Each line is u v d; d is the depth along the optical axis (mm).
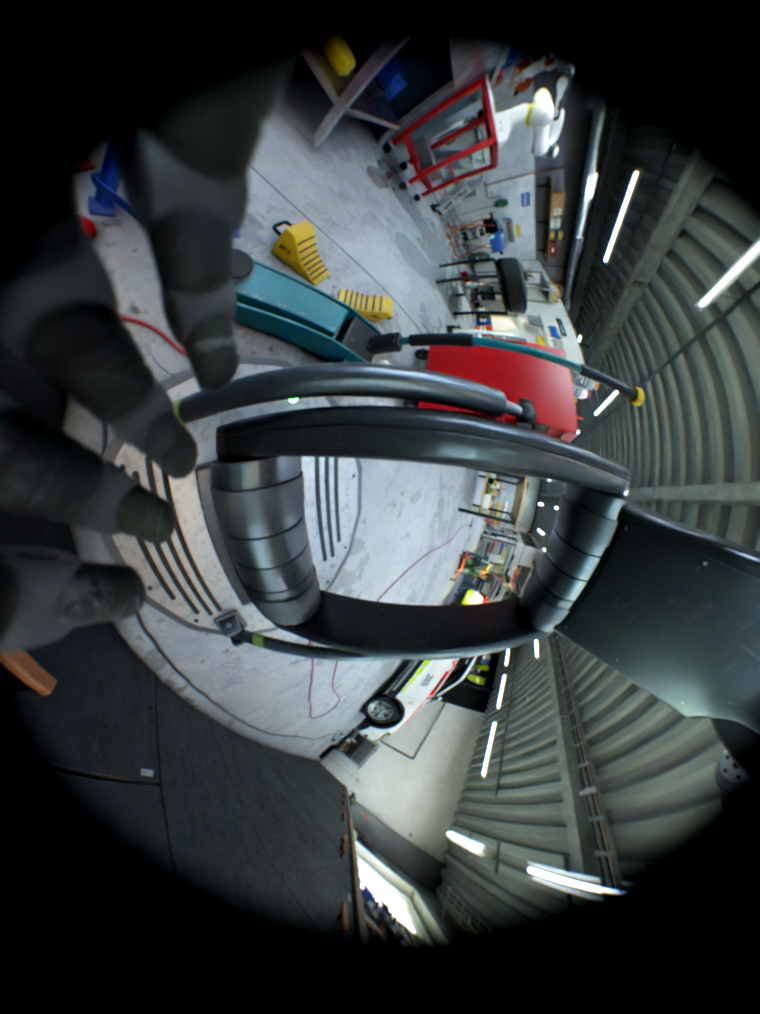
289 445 106
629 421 1365
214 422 138
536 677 1894
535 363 514
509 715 1459
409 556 1401
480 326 2026
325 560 363
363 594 969
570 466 95
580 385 461
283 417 103
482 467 105
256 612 215
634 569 61
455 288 1216
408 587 1564
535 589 192
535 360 511
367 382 97
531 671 2335
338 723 1000
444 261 856
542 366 497
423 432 99
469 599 3693
